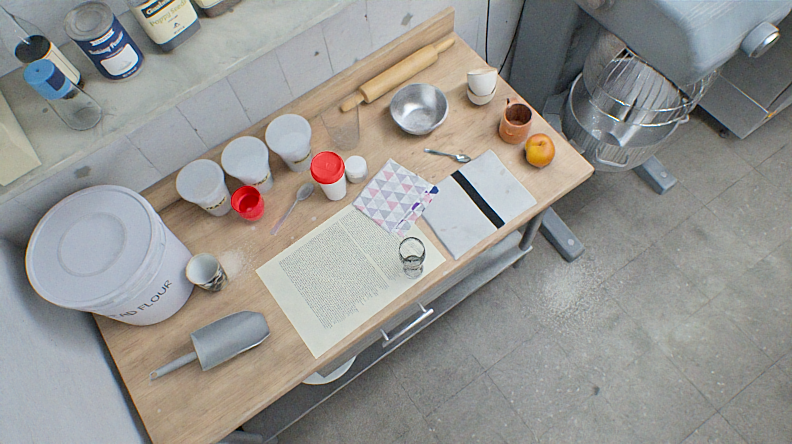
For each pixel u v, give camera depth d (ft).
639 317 7.154
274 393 4.291
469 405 6.870
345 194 4.958
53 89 2.790
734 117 7.603
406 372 7.090
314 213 4.904
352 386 7.070
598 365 6.949
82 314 4.763
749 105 7.294
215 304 4.626
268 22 3.330
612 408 6.734
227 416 4.248
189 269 4.400
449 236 4.703
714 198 7.746
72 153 3.043
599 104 7.038
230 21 3.356
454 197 4.854
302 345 4.428
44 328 4.018
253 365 4.392
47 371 3.700
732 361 6.854
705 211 7.677
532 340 7.135
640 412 6.694
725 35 4.337
